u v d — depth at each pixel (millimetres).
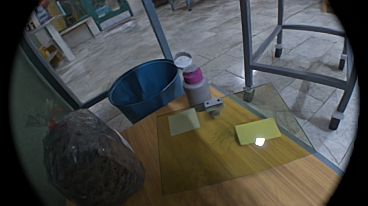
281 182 218
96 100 649
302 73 459
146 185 279
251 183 231
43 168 315
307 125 535
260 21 1368
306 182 204
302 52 857
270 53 942
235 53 1062
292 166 228
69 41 3680
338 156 417
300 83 692
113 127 860
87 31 3787
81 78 1660
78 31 3680
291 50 903
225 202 223
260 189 221
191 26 1818
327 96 591
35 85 457
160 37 649
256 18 1450
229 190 234
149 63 632
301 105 606
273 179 225
